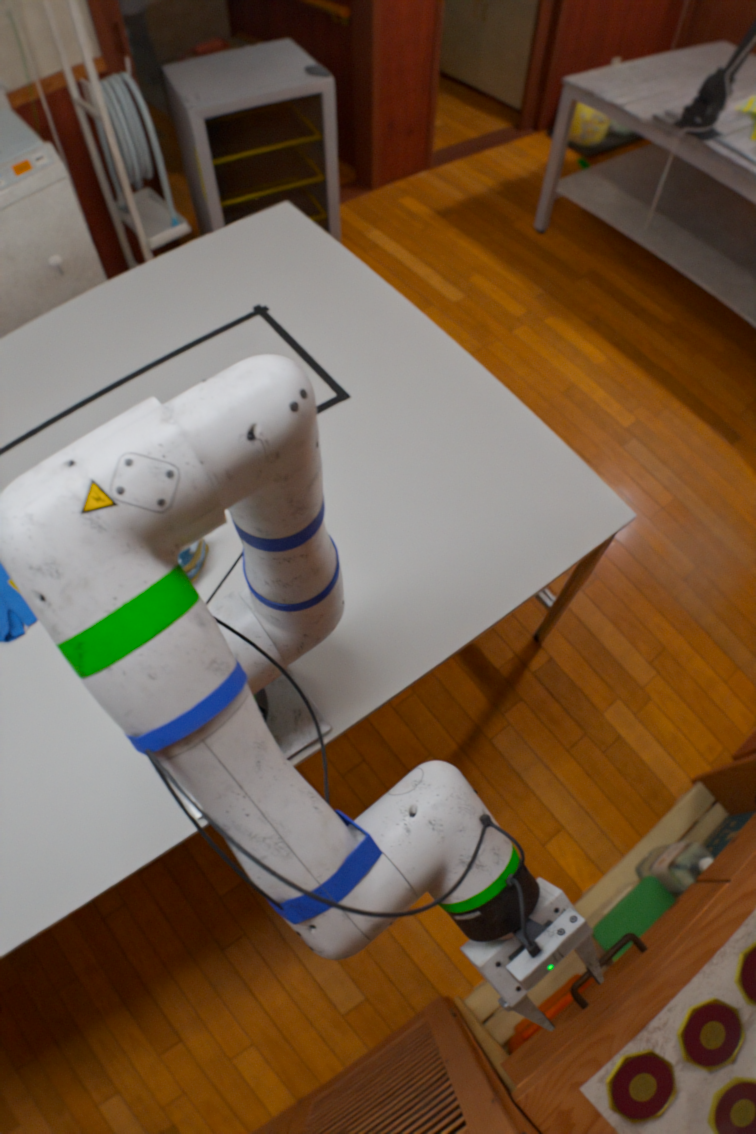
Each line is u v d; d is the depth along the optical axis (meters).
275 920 1.512
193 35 2.812
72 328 1.446
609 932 1.294
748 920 0.785
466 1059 0.880
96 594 0.451
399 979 1.450
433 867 0.590
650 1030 0.726
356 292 1.482
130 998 1.411
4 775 0.988
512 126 3.158
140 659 0.465
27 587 0.453
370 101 2.410
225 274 1.519
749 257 2.324
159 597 0.477
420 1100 0.853
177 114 1.894
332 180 2.095
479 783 1.669
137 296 1.490
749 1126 0.651
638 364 2.330
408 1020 1.404
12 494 0.448
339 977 1.451
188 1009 1.406
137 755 1.011
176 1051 1.358
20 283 1.494
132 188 2.091
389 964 1.466
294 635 0.851
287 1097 1.316
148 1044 1.362
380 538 1.187
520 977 0.553
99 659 0.462
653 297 2.511
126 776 0.995
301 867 0.532
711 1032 0.713
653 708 1.752
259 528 0.617
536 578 1.153
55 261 1.508
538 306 2.459
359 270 1.520
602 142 3.107
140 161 1.772
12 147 1.321
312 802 0.558
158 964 1.453
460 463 1.261
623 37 2.862
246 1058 1.357
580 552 1.177
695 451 2.151
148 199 2.141
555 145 2.286
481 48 3.047
